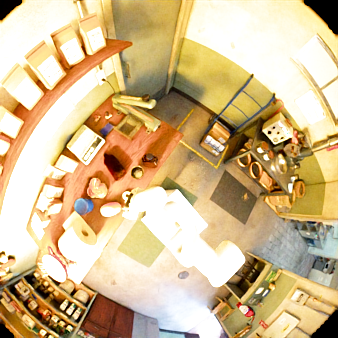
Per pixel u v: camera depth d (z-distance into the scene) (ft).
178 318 4.324
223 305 4.085
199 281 5.003
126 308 4.084
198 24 2.252
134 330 2.726
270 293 2.668
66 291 3.010
